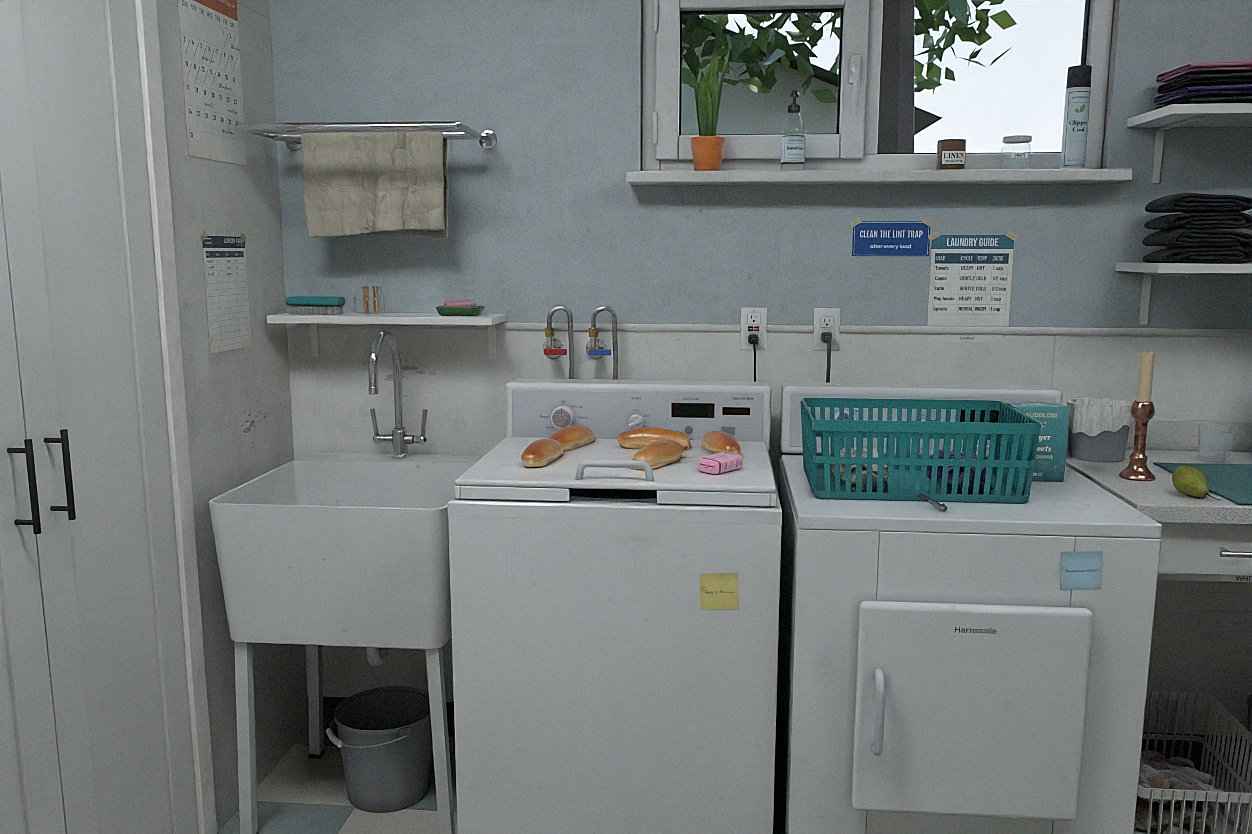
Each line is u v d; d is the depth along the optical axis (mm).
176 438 2221
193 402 2316
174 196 2221
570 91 2629
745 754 2082
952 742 1960
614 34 2595
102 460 1989
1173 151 2519
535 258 2710
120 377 2043
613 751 2108
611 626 2062
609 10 2586
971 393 2463
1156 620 2720
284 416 2798
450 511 2053
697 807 2112
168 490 2214
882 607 1929
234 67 2477
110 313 2006
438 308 2625
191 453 2311
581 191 2669
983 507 2012
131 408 2083
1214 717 2750
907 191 2593
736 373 2713
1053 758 1946
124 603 2071
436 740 2331
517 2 2604
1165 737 2675
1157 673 2744
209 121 2362
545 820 2149
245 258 2551
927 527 1928
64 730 1875
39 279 1785
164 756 2231
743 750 2081
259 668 2672
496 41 2625
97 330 1966
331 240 2753
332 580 2262
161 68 2161
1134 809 1984
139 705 2131
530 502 2043
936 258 2613
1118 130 2523
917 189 2590
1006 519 1922
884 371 2676
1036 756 1949
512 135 2661
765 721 2066
